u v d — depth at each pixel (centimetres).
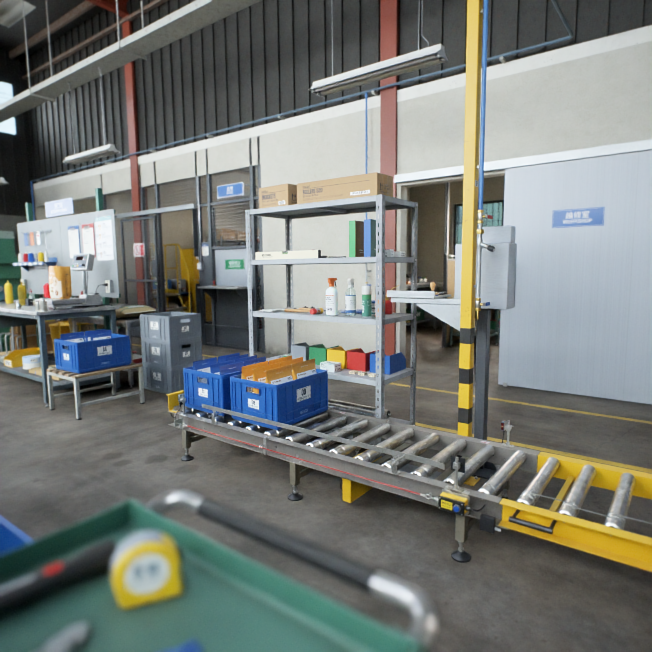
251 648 48.5
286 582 53.6
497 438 338.6
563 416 386.6
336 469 228.2
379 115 546.4
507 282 261.5
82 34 900.5
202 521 231.0
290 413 276.6
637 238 407.7
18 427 373.6
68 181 978.3
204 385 303.0
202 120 724.7
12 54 1008.5
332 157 590.1
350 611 48.5
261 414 275.0
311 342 639.5
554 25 436.9
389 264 554.6
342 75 421.7
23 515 238.5
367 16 547.3
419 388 481.0
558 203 441.1
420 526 224.5
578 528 174.2
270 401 269.7
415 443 247.9
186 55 735.1
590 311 434.4
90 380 458.2
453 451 240.2
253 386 276.5
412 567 193.8
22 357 511.3
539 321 461.1
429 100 509.7
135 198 840.2
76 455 315.5
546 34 441.5
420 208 971.4
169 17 532.4
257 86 656.1
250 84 660.0
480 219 250.1
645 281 407.4
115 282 473.6
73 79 688.6
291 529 223.1
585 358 440.6
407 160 531.5
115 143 872.0
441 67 500.6
